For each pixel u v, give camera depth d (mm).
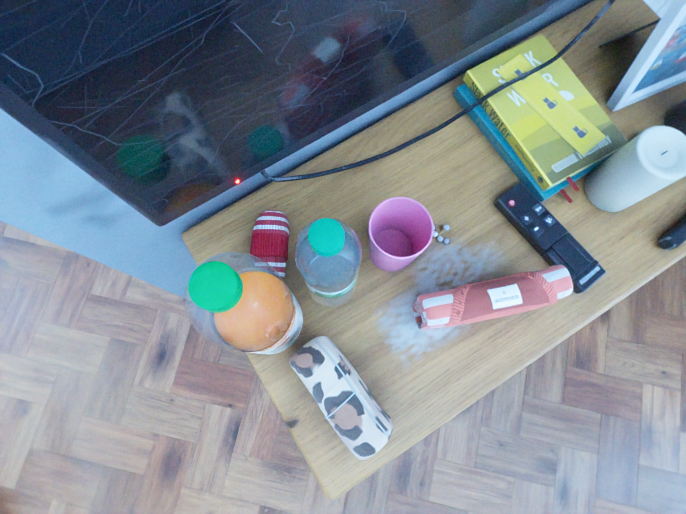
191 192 281
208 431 1241
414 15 251
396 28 252
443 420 519
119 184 235
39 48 148
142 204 263
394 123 617
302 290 556
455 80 636
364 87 289
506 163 602
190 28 174
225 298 283
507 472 1218
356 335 542
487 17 300
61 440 1233
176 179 259
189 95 206
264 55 211
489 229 578
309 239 352
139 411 1253
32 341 1301
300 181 594
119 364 1286
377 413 433
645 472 1220
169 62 183
